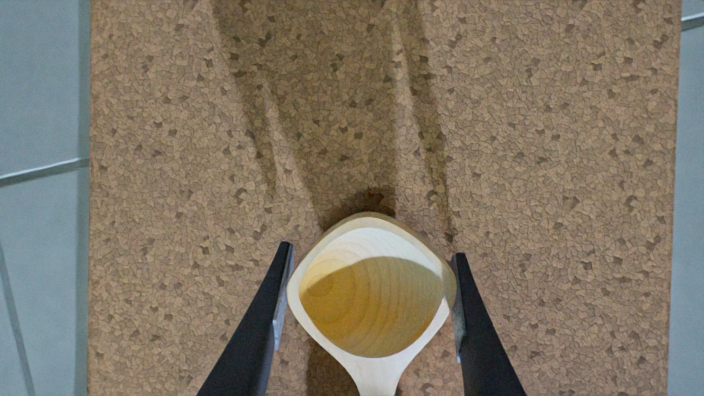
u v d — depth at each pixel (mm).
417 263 198
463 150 215
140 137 223
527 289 215
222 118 220
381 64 216
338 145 218
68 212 230
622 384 213
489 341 172
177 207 223
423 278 200
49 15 228
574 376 214
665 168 210
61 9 228
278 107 219
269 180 220
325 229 219
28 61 229
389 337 205
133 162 223
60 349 232
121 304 225
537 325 215
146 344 225
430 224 216
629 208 211
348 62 217
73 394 232
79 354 231
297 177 219
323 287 204
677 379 216
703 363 215
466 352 174
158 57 222
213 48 220
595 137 212
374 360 200
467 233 215
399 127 216
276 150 219
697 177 214
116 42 222
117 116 223
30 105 230
